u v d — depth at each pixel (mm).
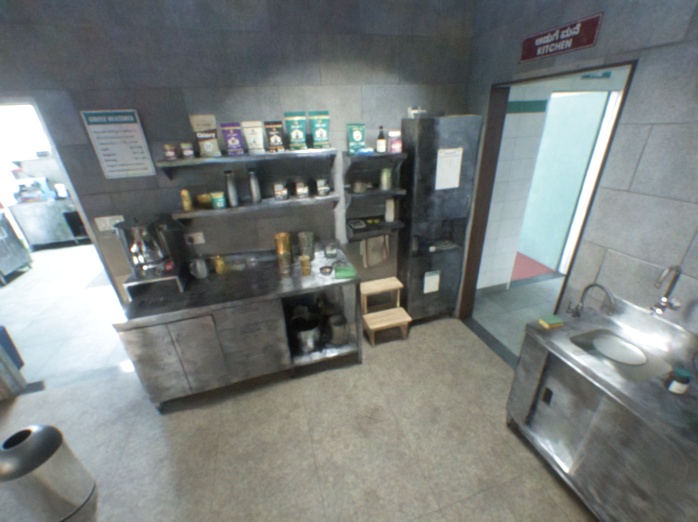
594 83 2770
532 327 1595
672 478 1111
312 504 1637
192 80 1901
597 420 1355
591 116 3216
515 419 1866
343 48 2070
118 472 1833
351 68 2135
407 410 2141
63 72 1716
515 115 2664
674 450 1090
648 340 1468
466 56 2332
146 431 2075
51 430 1517
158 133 1962
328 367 2548
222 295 2028
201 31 1818
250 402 2258
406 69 2244
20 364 2684
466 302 3004
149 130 1942
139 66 1801
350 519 1569
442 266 2768
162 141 1988
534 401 1718
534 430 1762
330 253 2471
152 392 2059
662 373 1356
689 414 1106
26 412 2259
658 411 1122
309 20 1950
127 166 1972
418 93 2341
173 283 2215
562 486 1667
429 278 2780
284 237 2427
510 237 3246
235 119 2056
